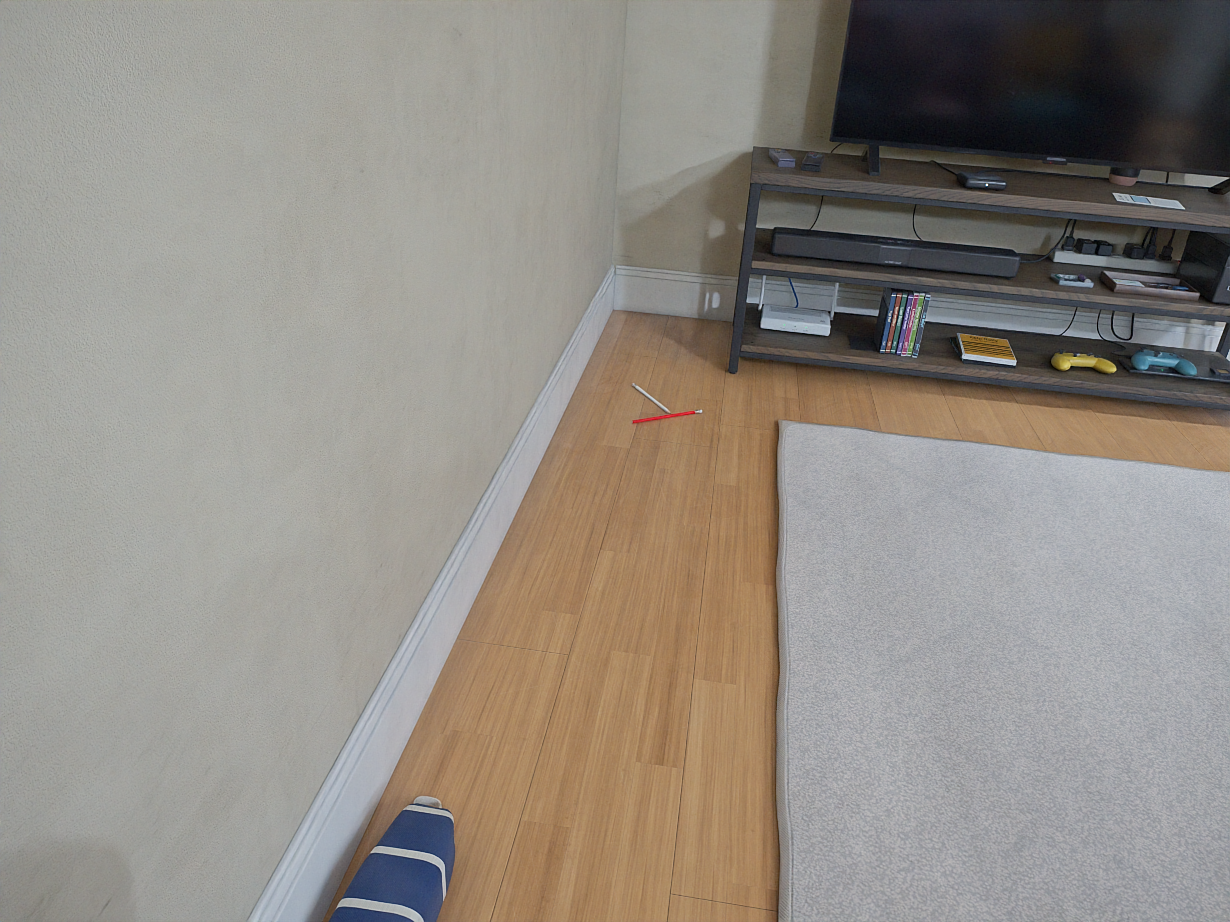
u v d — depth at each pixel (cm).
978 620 154.5
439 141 111.5
